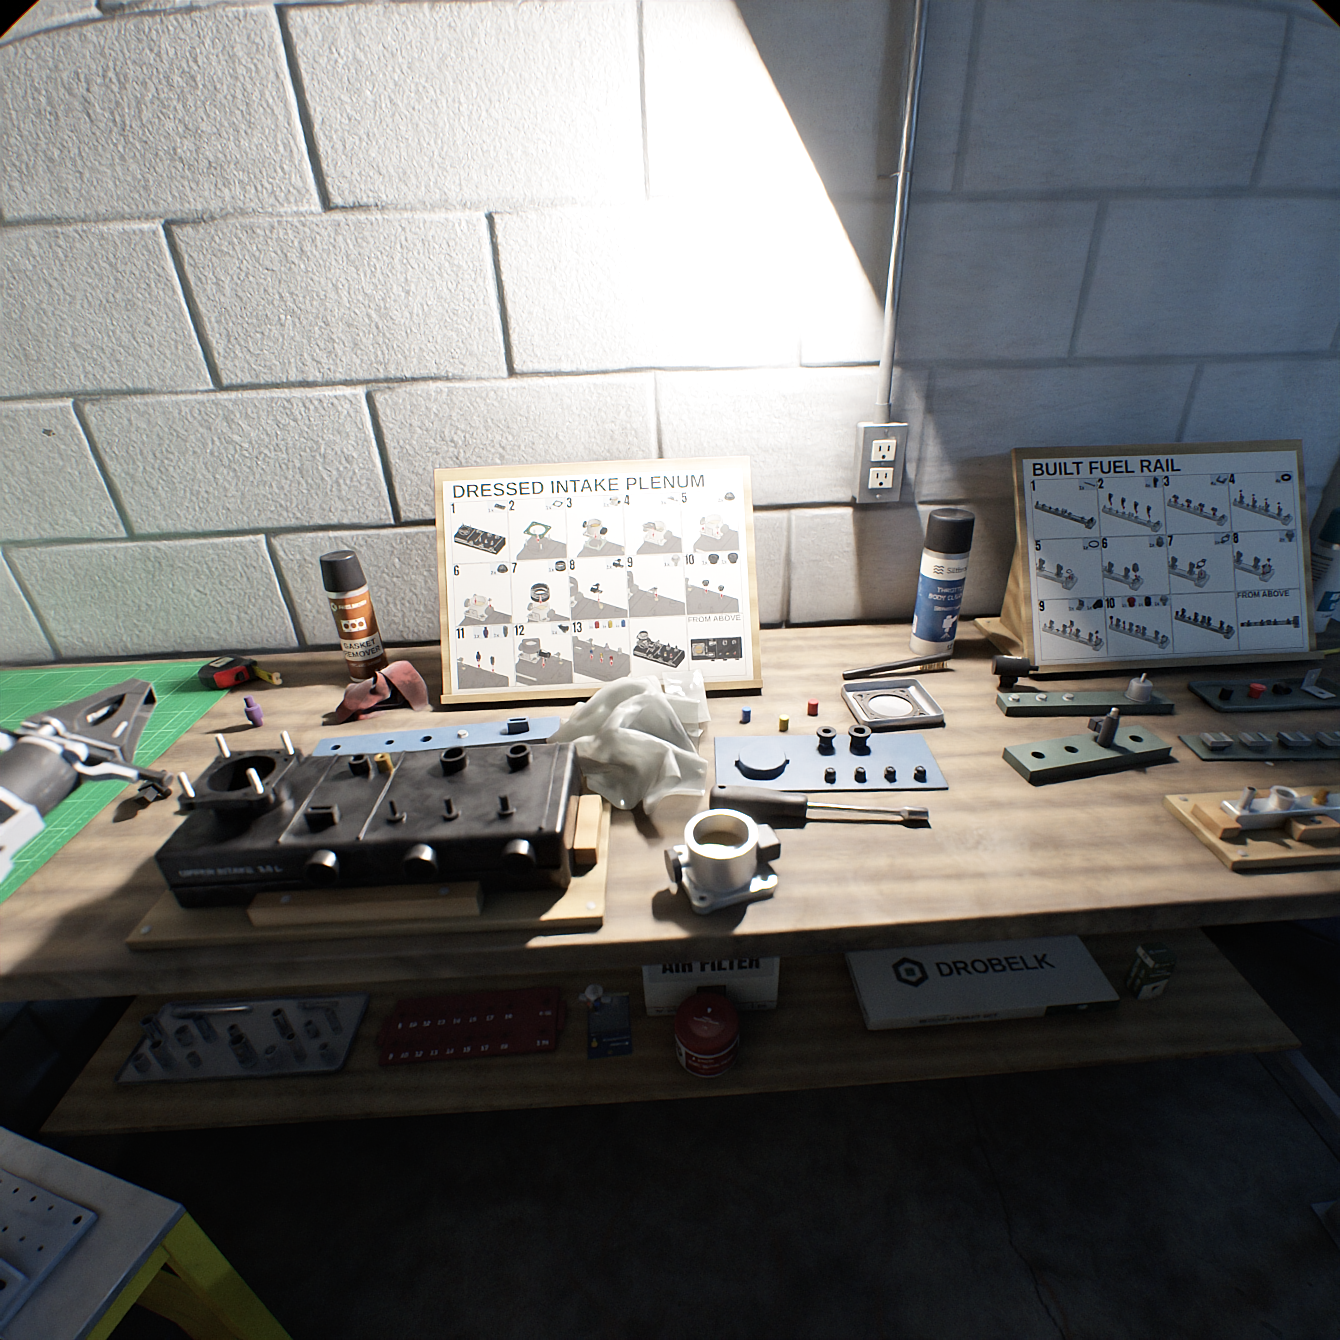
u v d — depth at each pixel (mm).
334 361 936
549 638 955
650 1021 1279
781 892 637
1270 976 1525
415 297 904
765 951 608
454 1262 1110
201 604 1096
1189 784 755
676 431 1006
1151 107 841
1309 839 655
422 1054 1222
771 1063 1200
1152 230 907
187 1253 794
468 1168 1234
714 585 963
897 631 1127
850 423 1012
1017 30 799
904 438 979
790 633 1131
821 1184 1194
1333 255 931
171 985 592
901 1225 1136
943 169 863
